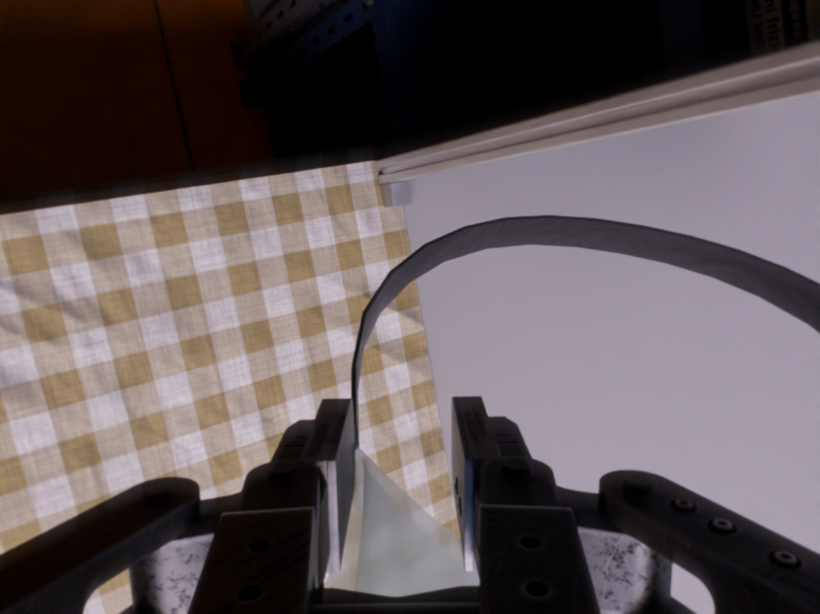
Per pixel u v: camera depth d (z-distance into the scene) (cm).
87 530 9.2
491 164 45.5
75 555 8.6
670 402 37.3
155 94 113.2
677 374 36.5
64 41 105.7
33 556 8.6
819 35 44.8
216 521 10.4
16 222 41.9
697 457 36.7
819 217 28.3
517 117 88.0
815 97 27.3
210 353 48.8
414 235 56.1
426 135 81.1
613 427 41.6
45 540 9.0
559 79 91.5
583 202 39.3
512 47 86.9
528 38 88.2
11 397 42.3
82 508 44.8
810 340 29.8
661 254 22.0
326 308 53.4
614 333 39.7
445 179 50.4
